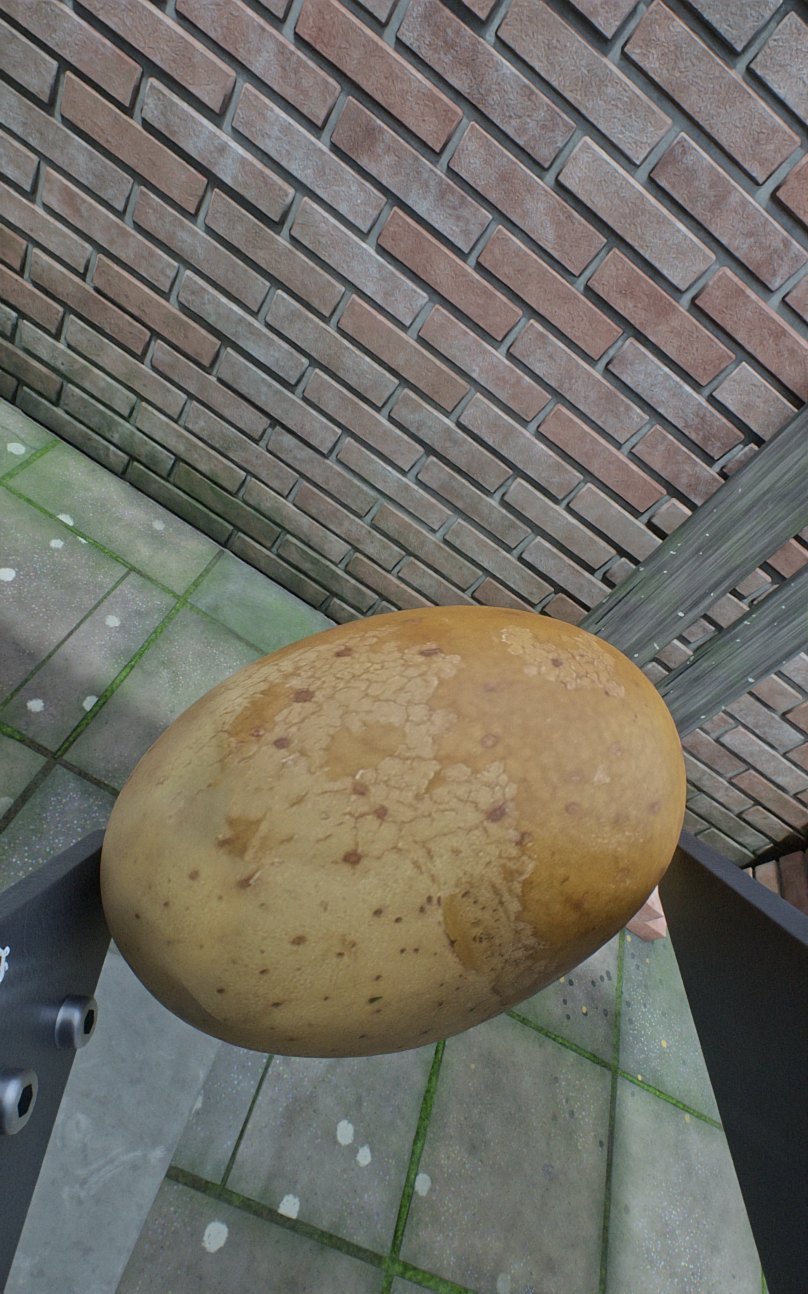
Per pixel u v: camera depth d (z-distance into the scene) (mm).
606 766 82
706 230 876
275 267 1053
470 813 77
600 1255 1108
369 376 1131
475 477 1202
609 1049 1335
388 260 1008
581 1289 1063
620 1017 1391
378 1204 978
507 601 1370
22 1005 74
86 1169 199
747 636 1094
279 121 921
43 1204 190
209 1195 880
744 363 966
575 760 81
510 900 79
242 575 1470
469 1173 1068
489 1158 1098
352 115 893
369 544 1366
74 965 87
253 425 1254
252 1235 881
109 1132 206
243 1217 886
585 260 935
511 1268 1026
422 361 1090
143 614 1288
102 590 1268
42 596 1197
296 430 1234
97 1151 202
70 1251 187
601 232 912
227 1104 945
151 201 1036
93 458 1421
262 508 1381
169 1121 216
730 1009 82
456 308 1028
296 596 1526
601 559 1244
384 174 929
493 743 79
